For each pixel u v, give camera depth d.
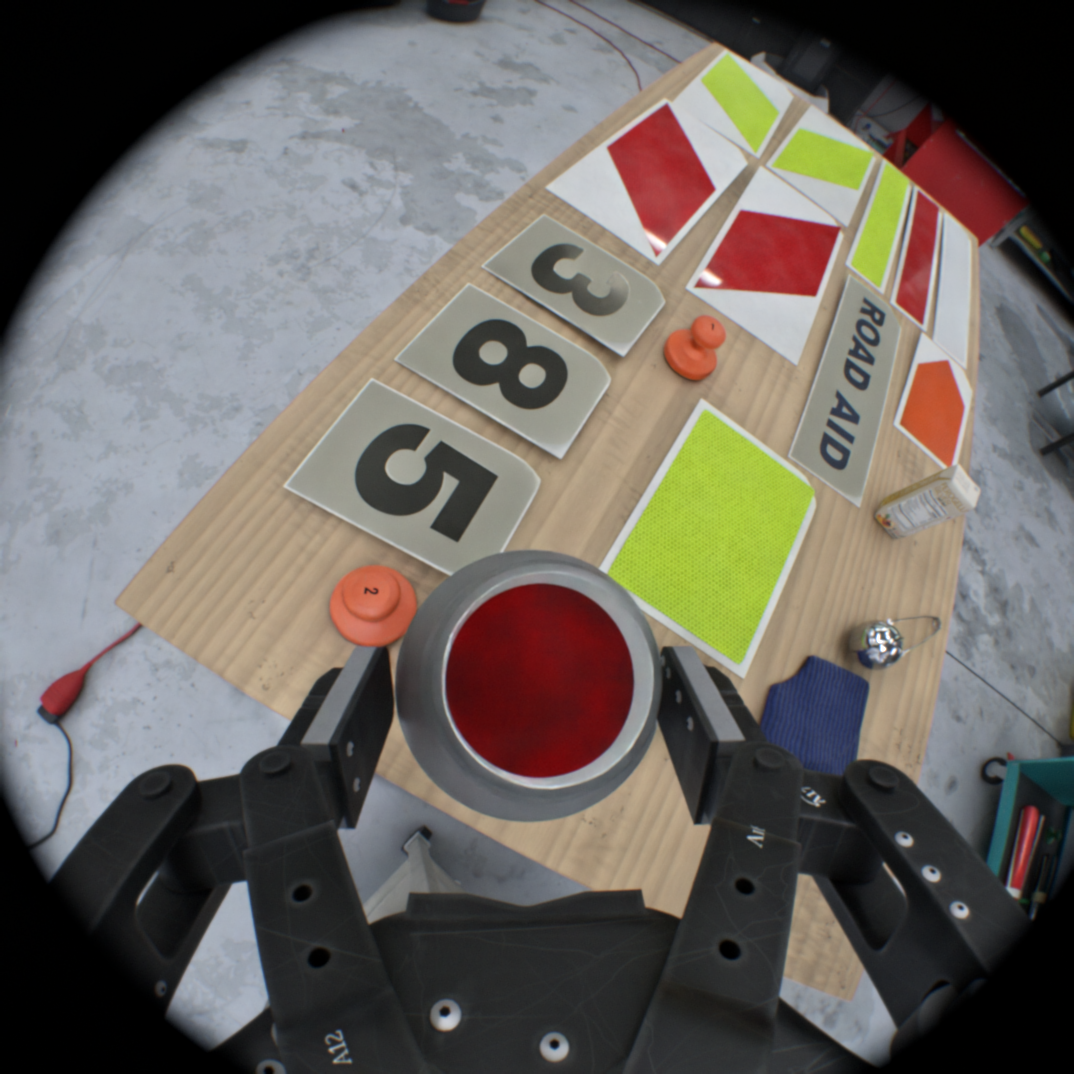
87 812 0.913
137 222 1.315
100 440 1.129
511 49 2.080
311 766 0.083
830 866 0.084
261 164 1.497
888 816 0.075
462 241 0.524
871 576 0.548
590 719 0.159
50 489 1.063
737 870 0.062
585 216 0.589
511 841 0.371
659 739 0.426
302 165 1.540
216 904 0.080
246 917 0.950
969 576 1.856
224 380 1.263
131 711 0.998
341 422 0.426
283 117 1.586
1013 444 2.248
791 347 0.620
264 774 0.080
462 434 0.449
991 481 2.089
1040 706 1.789
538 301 0.520
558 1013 0.051
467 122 1.817
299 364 1.335
